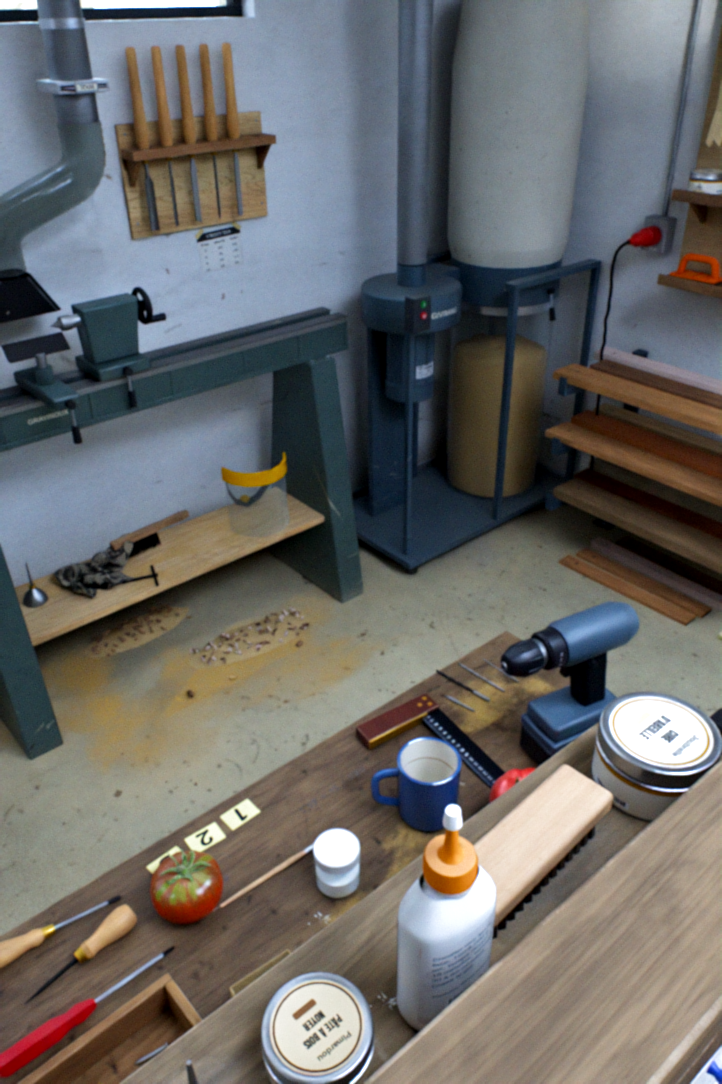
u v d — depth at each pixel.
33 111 2.223
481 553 3.275
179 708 2.578
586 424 3.106
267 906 1.037
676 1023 0.475
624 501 3.042
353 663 2.741
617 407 3.214
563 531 3.401
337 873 1.015
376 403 3.136
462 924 0.559
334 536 2.900
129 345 2.306
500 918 0.649
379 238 3.119
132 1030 0.898
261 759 2.398
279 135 2.699
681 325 3.006
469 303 3.087
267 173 2.724
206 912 1.000
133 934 1.009
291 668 2.724
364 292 2.845
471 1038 0.470
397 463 3.339
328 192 2.900
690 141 2.761
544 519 3.482
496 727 1.285
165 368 2.370
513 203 2.840
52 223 2.362
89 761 2.404
